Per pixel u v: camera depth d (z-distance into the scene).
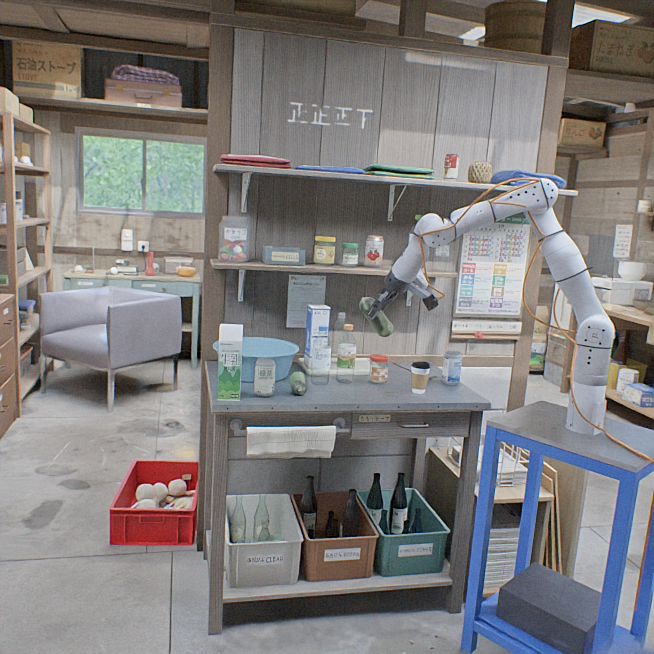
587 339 1.773
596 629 1.702
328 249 2.376
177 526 2.669
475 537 1.948
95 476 3.290
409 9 2.403
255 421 2.039
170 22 2.428
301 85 2.373
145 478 3.141
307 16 2.442
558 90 2.593
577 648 1.806
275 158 2.226
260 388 2.059
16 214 4.175
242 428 2.034
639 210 5.233
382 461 2.753
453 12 3.726
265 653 2.080
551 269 1.824
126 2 2.349
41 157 5.215
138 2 2.351
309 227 2.485
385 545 2.287
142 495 2.823
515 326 2.750
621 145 5.656
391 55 2.424
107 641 2.090
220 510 2.068
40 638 2.084
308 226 2.483
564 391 5.430
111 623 2.178
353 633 2.206
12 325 3.842
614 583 1.656
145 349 4.439
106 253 5.470
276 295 2.509
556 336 5.600
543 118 2.603
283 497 2.547
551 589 1.977
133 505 2.968
